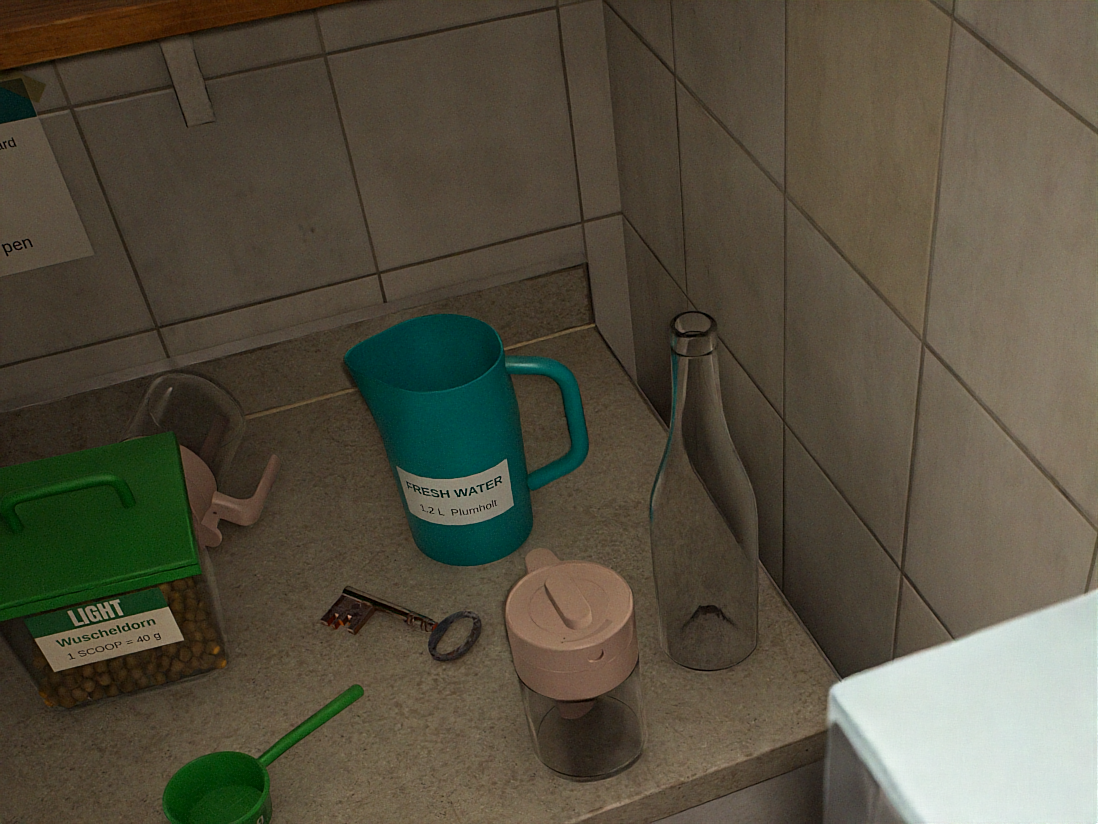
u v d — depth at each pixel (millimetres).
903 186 861
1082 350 747
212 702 1121
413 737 1096
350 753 1087
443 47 1201
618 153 1330
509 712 1111
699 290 1256
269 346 1306
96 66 1101
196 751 1090
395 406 1092
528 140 1291
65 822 1048
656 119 1207
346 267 1304
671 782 1066
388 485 1284
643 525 1247
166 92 1135
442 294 1349
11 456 1276
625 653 985
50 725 1108
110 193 1172
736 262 1152
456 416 1094
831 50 885
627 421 1339
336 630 1170
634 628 991
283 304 1304
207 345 1301
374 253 1306
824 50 893
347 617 1172
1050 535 843
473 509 1164
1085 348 744
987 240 795
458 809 1052
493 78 1238
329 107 1197
